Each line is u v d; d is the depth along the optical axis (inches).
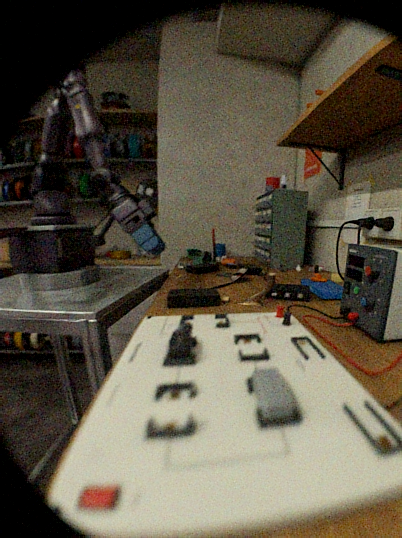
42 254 24.95
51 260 25.17
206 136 52.06
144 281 31.32
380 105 21.95
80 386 65.02
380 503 6.18
